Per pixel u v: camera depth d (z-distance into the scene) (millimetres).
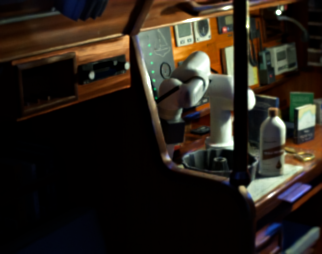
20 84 1561
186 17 2093
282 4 2715
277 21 3205
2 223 2127
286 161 2586
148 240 2072
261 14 3015
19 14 1467
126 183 2070
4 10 1418
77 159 2174
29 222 2166
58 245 1979
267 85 3066
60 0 1505
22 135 2310
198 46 2631
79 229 2066
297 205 2430
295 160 2594
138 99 1949
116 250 2167
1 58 1522
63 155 2209
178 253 2012
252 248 1854
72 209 2142
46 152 2160
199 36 2614
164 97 2129
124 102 1999
